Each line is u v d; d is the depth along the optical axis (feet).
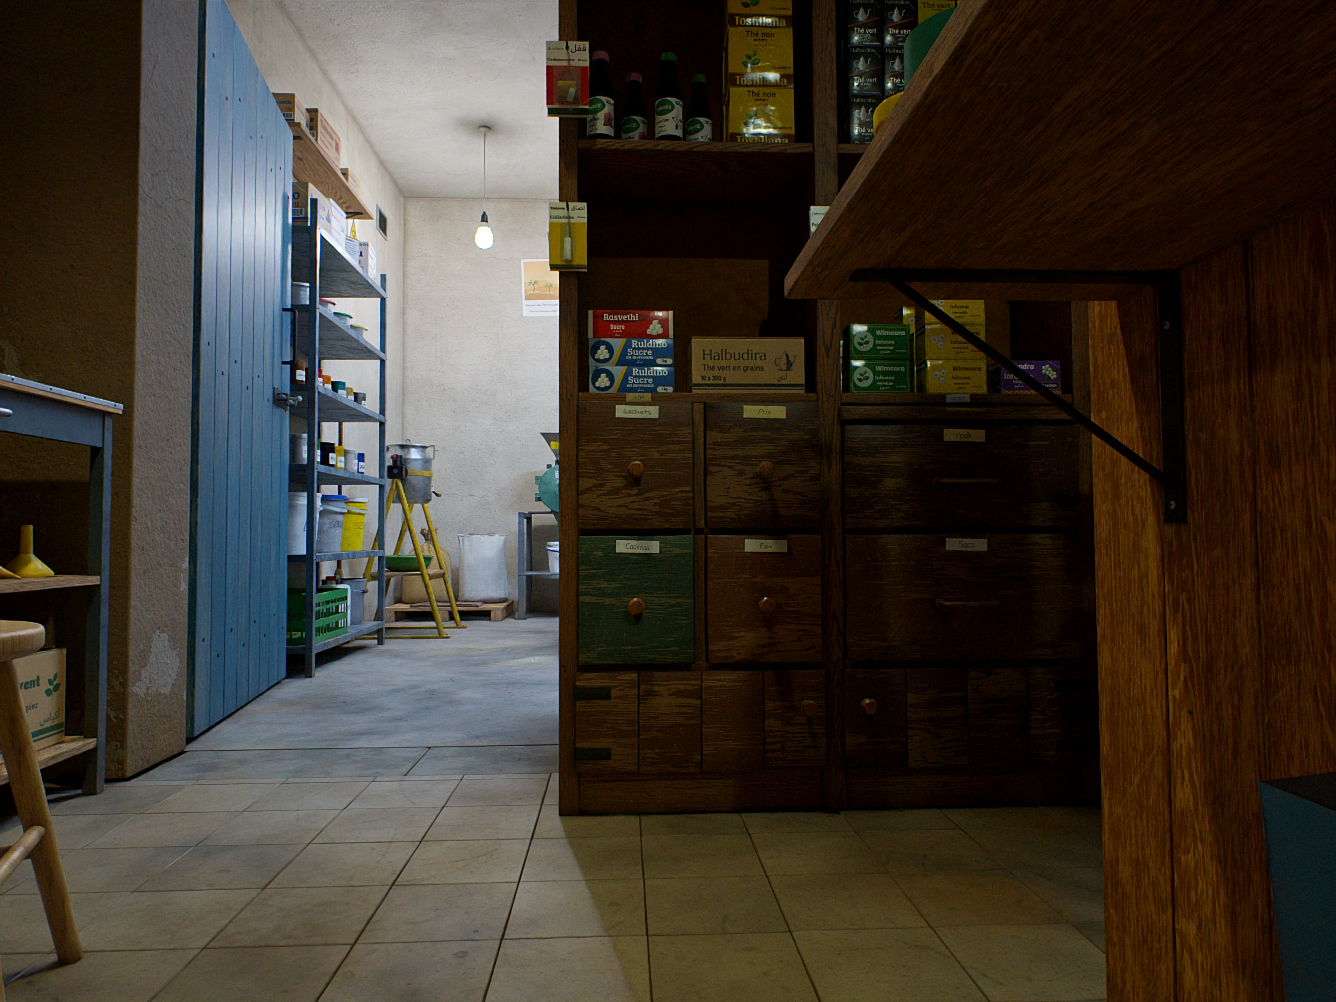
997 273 2.267
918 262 2.202
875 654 5.751
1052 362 6.066
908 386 6.007
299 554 11.476
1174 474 2.298
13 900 4.407
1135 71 1.293
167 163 7.178
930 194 1.760
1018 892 4.440
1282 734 1.942
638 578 5.694
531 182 20.046
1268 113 1.426
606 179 6.379
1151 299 2.416
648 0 6.966
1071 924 4.095
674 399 5.831
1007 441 5.856
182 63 7.429
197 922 4.145
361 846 5.147
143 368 6.807
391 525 19.641
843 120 6.166
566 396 5.788
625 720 5.656
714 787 5.763
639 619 5.683
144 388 6.820
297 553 11.665
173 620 7.249
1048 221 1.917
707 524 5.737
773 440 5.776
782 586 5.739
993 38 1.205
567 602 5.730
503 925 4.099
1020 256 2.159
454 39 14.244
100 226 6.714
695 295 6.882
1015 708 5.787
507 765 6.944
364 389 17.611
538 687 10.453
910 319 6.504
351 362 16.768
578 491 5.707
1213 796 2.169
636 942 3.915
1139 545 2.476
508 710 9.095
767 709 5.705
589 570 5.680
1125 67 1.282
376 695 9.989
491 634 16.039
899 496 5.804
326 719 8.700
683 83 6.951
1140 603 2.472
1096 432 2.293
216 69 8.224
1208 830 2.188
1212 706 2.172
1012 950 3.820
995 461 5.846
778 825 5.475
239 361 8.984
